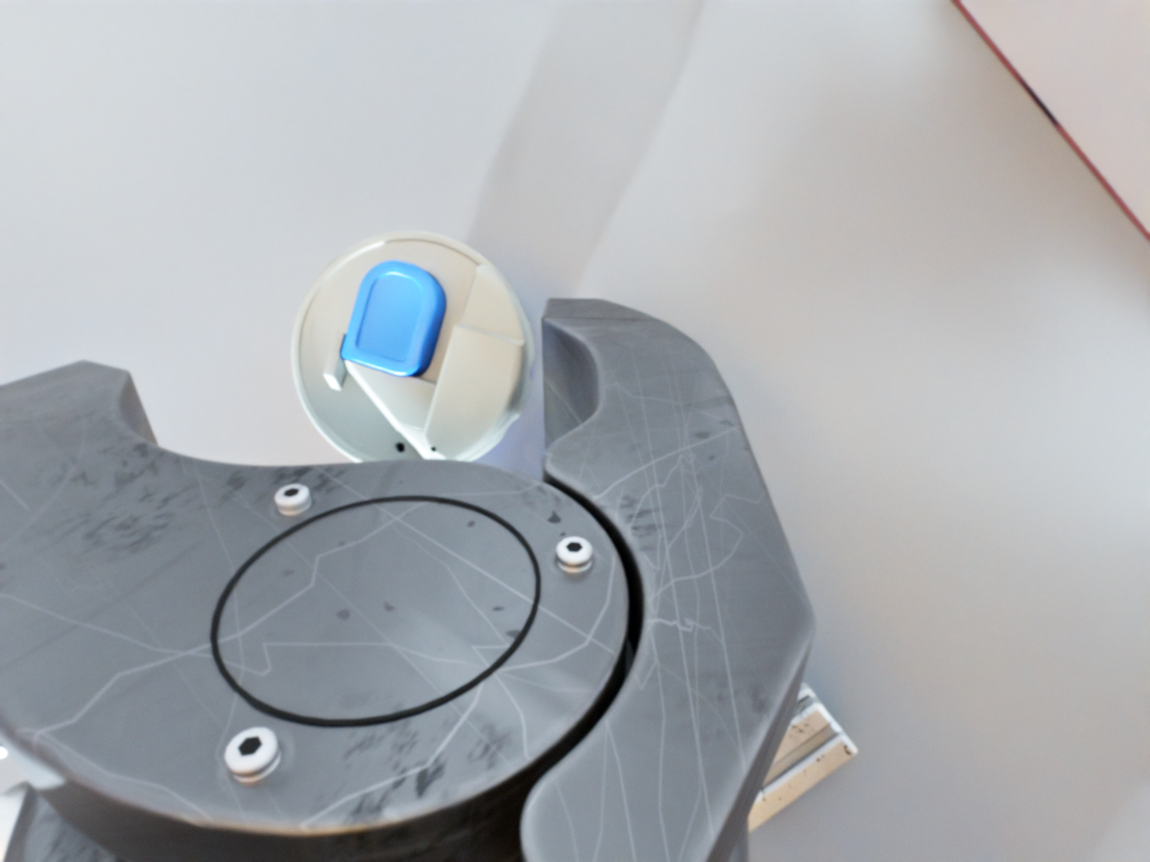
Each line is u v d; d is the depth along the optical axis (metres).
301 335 0.172
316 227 0.238
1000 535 0.226
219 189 0.240
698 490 0.073
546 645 0.056
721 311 0.229
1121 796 0.228
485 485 0.074
